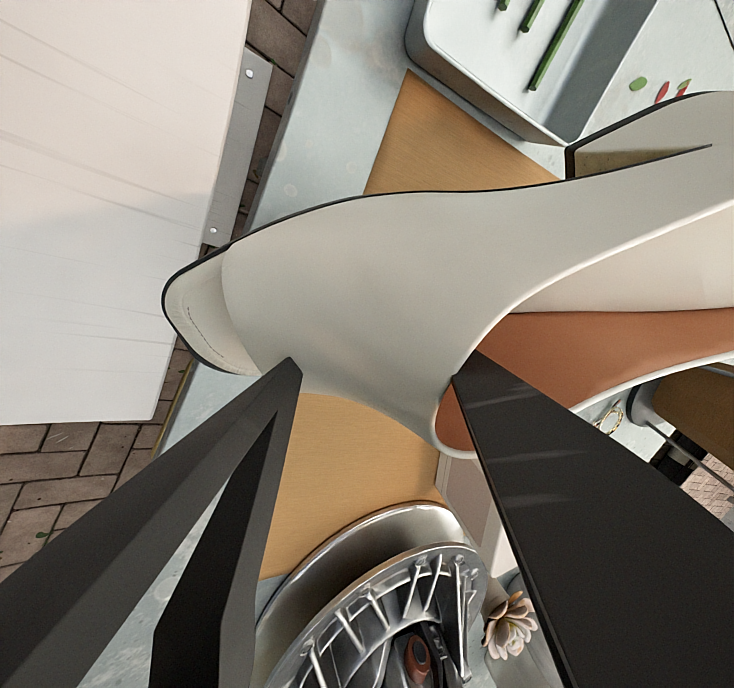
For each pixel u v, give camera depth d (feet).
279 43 2.900
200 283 0.435
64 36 0.507
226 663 0.233
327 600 1.142
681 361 0.328
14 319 0.604
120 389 0.714
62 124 0.534
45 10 0.496
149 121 0.565
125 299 0.650
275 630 1.120
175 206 0.622
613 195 0.282
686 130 0.349
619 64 0.704
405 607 1.106
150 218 0.614
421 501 1.260
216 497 0.868
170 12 0.533
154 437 3.848
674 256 0.345
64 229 0.579
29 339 0.623
